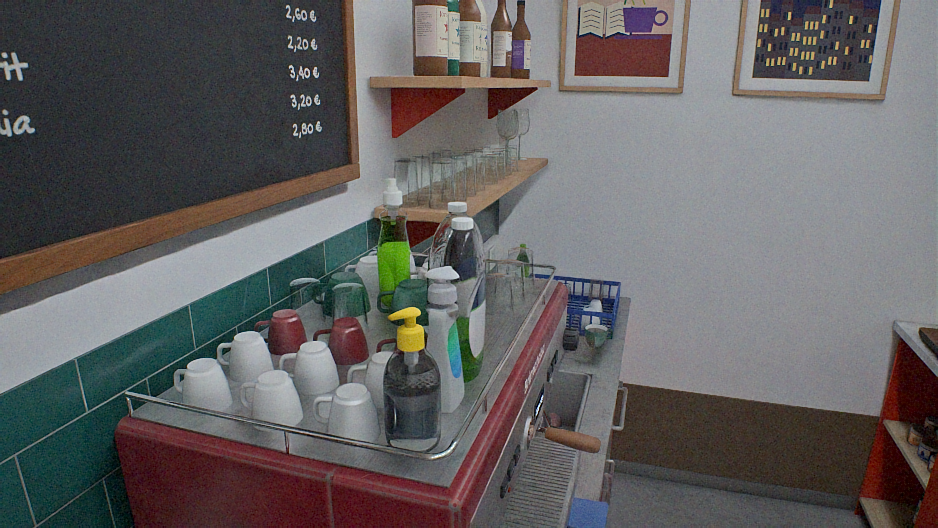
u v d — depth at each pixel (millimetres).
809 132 2227
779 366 2512
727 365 2579
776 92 2207
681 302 2562
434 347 722
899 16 2028
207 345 940
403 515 607
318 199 1235
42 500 678
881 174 2190
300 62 1081
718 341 2561
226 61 894
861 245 2282
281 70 1029
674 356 2640
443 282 720
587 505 1303
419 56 1367
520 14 2144
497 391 794
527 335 971
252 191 975
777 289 2426
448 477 618
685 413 2687
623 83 2370
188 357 901
